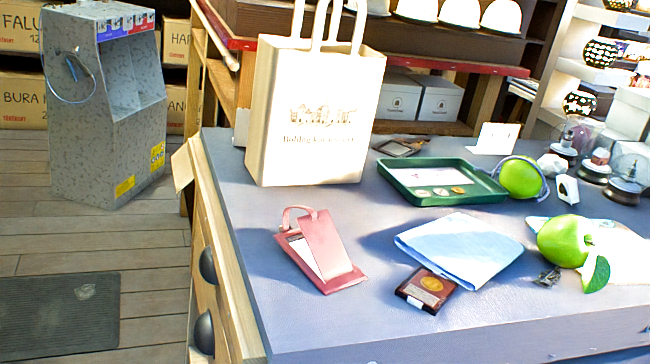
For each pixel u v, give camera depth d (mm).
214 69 1533
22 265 1882
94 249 2040
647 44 1768
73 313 1701
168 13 3092
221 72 1517
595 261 711
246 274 614
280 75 745
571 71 1440
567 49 1486
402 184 867
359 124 840
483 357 625
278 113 771
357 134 848
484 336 607
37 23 2679
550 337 656
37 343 1566
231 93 1353
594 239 727
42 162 2596
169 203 2454
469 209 875
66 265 1924
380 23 1204
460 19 1285
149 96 2547
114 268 1957
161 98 2503
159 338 1681
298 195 812
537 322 631
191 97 2135
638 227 931
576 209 956
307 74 763
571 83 1549
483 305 634
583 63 1455
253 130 830
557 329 654
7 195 2275
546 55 4239
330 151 840
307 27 1150
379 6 1192
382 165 927
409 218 807
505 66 1359
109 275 1902
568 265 721
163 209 2397
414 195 836
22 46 2700
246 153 865
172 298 1864
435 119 1448
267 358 521
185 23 2926
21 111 2850
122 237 2144
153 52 2470
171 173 2734
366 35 1207
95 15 2046
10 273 1834
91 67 2061
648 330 733
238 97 1166
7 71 2830
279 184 827
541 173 913
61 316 1680
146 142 2447
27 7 2632
